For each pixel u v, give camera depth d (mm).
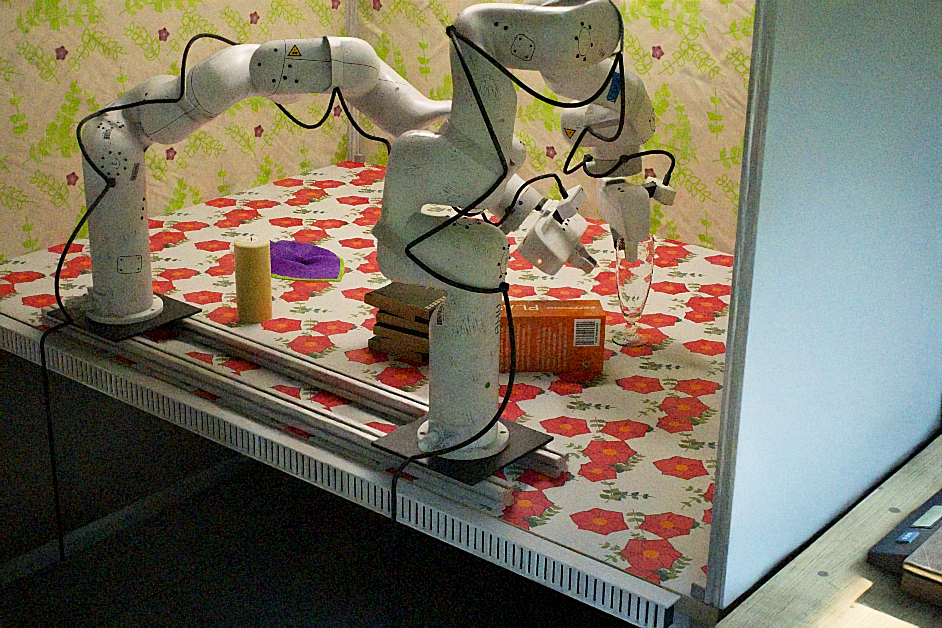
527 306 2373
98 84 2878
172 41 2992
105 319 2431
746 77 2779
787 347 1703
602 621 3201
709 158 2878
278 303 2630
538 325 2341
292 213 3104
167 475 3781
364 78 2291
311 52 2286
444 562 3414
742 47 2766
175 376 2322
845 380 1861
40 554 3006
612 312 2615
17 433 3987
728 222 2891
